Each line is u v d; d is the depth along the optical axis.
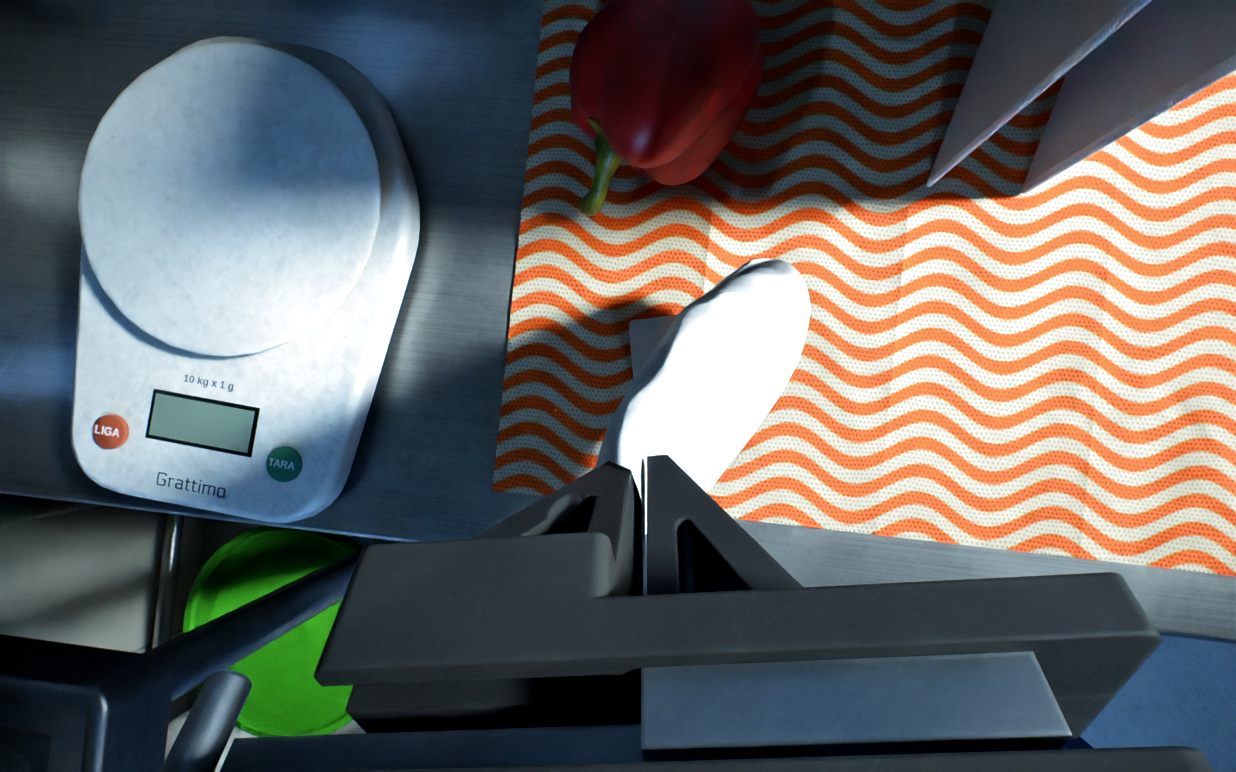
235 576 0.932
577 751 0.068
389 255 0.305
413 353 0.328
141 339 0.312
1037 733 0.060
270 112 0.298
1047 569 0.307
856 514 0.311
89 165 0.304
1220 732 1.127
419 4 0.331
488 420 0.325
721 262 0.317
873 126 0.313
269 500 0.307
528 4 0.327
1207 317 0.302
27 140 0.344
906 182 0.312
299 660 0.924
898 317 0.311
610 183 0.321
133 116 0.303
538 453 0.322
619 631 0.069
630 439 0.125
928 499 0.309
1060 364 0.306
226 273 0.299
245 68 0.300
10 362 0.342
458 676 0.070
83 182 0.304
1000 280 0.308
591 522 0.097
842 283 0.313
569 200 0.323
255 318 0.297
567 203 0.323
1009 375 0.308
